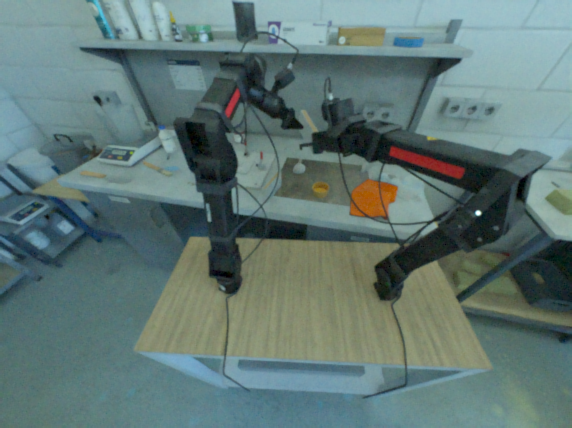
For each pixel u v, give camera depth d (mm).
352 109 450
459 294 1180
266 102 568
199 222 1335
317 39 790
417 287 613
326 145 536
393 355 493
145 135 1134
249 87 489
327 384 1024
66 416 1054
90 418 1049
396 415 1053
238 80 430
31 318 1391
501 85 938
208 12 976
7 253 1669
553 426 1024
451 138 1133
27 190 1729
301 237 1509
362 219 779
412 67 932
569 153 1066
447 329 533
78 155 1333
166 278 1596
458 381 1149
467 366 477
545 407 1073
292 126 633
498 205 271
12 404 1087
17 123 1617
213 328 536
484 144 1119
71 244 1832
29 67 1368
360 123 460
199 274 646
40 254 1525
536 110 974
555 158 1095
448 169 316
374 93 1032
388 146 380
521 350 1252
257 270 655
